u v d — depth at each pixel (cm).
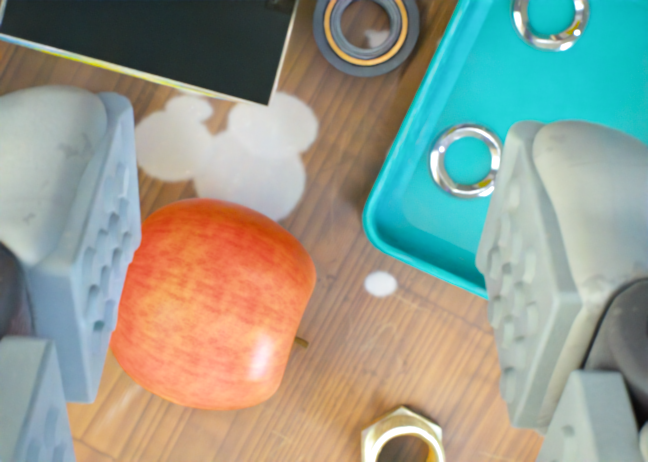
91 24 26.0
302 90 33.6
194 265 28.1
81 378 8.2
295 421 34.8
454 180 33.6
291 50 33.5
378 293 34.3
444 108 33.4
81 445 34.6
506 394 8.5
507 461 35.1
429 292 34.4
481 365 34.7
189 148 33.7
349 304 34.4
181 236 28.5
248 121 33.7
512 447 35.1
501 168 9.1
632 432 6.6
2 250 7.3
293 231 34.1
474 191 33.5
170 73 26.9
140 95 33.5
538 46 33.1
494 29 33.2
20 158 8.0
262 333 28.3
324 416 34.8
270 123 33.7
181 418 34.6
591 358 7.5
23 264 7.3
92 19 26.0
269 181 33.9
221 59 27.3
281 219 34.0
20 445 6.2
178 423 34.7
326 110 33.7
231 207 29.9
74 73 33.4
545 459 7.5
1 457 6.2
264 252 28.8
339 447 34.9
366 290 34.4
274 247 29.2
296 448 34.9
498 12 33.1
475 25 33.1
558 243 7.9
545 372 8.1
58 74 33.3
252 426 34.7
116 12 26.1
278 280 28.7
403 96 33.7
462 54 33.1
